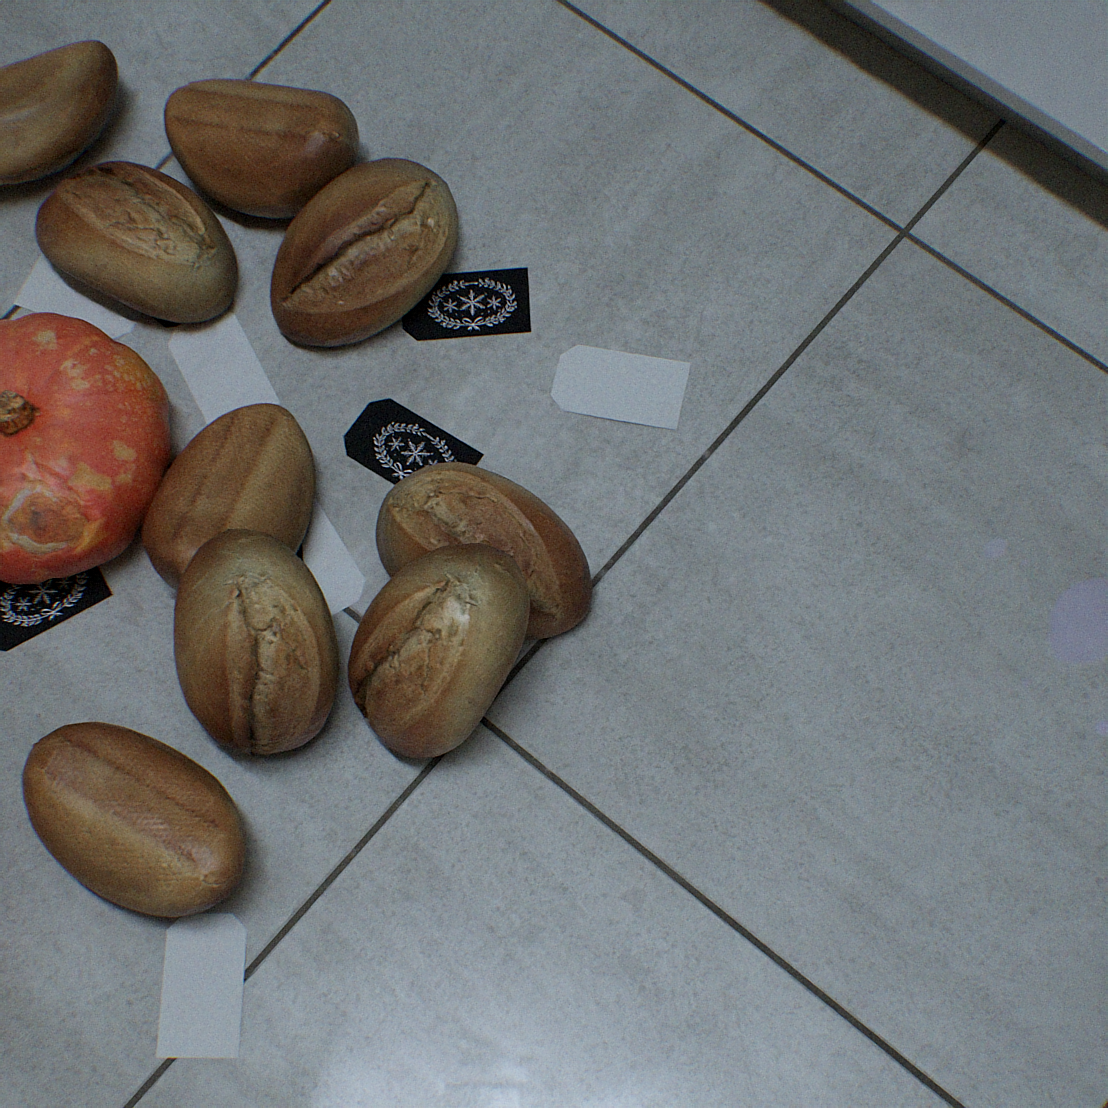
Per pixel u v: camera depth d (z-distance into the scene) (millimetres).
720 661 1374
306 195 1447
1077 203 1475
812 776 1343
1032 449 1412
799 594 1387
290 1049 1304
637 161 1511
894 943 1302
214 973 1322
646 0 1559
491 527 1332
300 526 1378
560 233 1495
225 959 1324
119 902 1295
